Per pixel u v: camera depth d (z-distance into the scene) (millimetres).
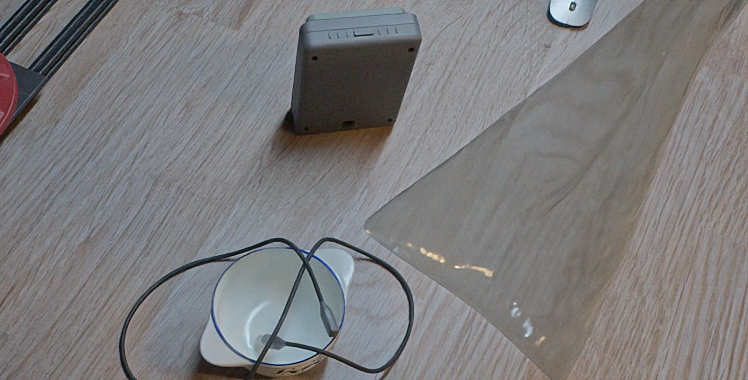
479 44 836
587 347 689
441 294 709
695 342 692
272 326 685
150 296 706
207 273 716
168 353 683
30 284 710
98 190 752
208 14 850
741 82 818
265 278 690
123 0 859
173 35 836
